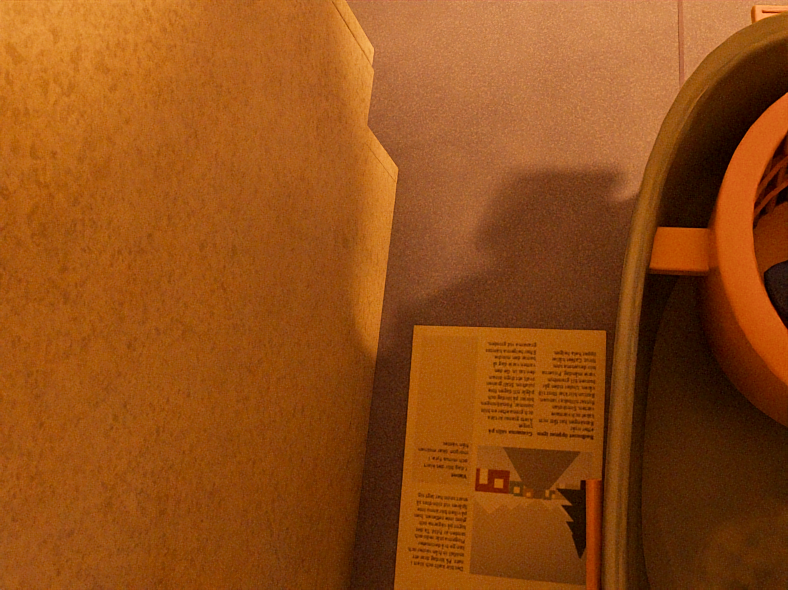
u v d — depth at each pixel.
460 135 0.686
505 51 0.693
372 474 0.638
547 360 0.615
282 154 0.455
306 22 0.477
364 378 0.631
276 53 0.438
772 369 0.314
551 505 0.588
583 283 0.623
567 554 0.575
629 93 0.648
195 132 0.359
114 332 0.307
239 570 0.424
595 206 0.635
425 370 0.643
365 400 0.637
